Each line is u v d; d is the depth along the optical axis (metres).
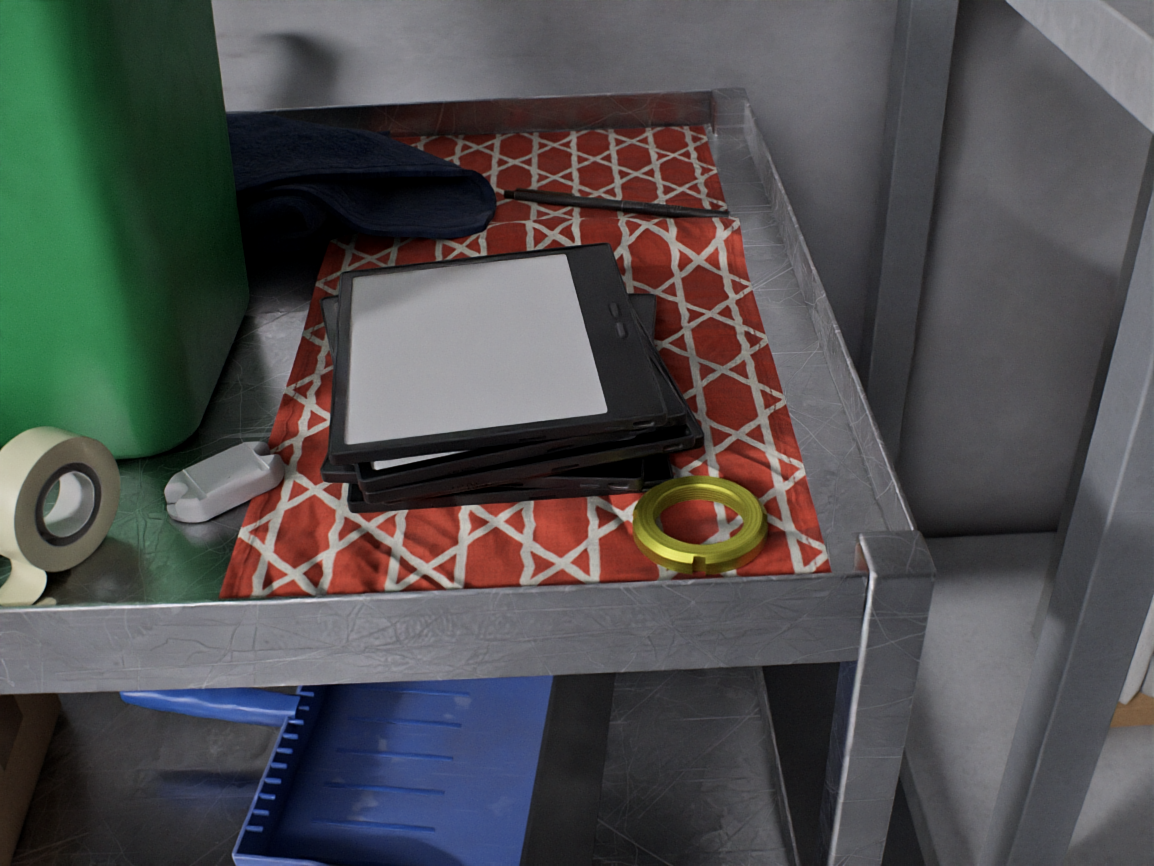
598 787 0.818
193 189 0.539
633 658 0.447
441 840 0.783
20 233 0.464
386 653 0.442
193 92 0.537
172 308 0.512
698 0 0.870
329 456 0.477
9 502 0.446
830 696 1.138
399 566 0.474
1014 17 0.881
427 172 0.720
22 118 0.435
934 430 1.096
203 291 0.557
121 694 0.828
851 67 0.901
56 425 0.523
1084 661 0.598
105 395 0.513
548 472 0.487
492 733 0.856
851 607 0.434
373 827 0.793
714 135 0.829
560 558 0.475
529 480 0.498
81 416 0.520
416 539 0.487
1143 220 0.795
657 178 0.771
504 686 0.893
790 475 0.513
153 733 0.870
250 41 0.877
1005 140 0.937
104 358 0.502
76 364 0.503
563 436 0.485
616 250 0.674
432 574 0.469
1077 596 0.582
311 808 0.808
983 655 1.012
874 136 0.933
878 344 0.977
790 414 0.552
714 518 0.491
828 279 1.004
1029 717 0.653
